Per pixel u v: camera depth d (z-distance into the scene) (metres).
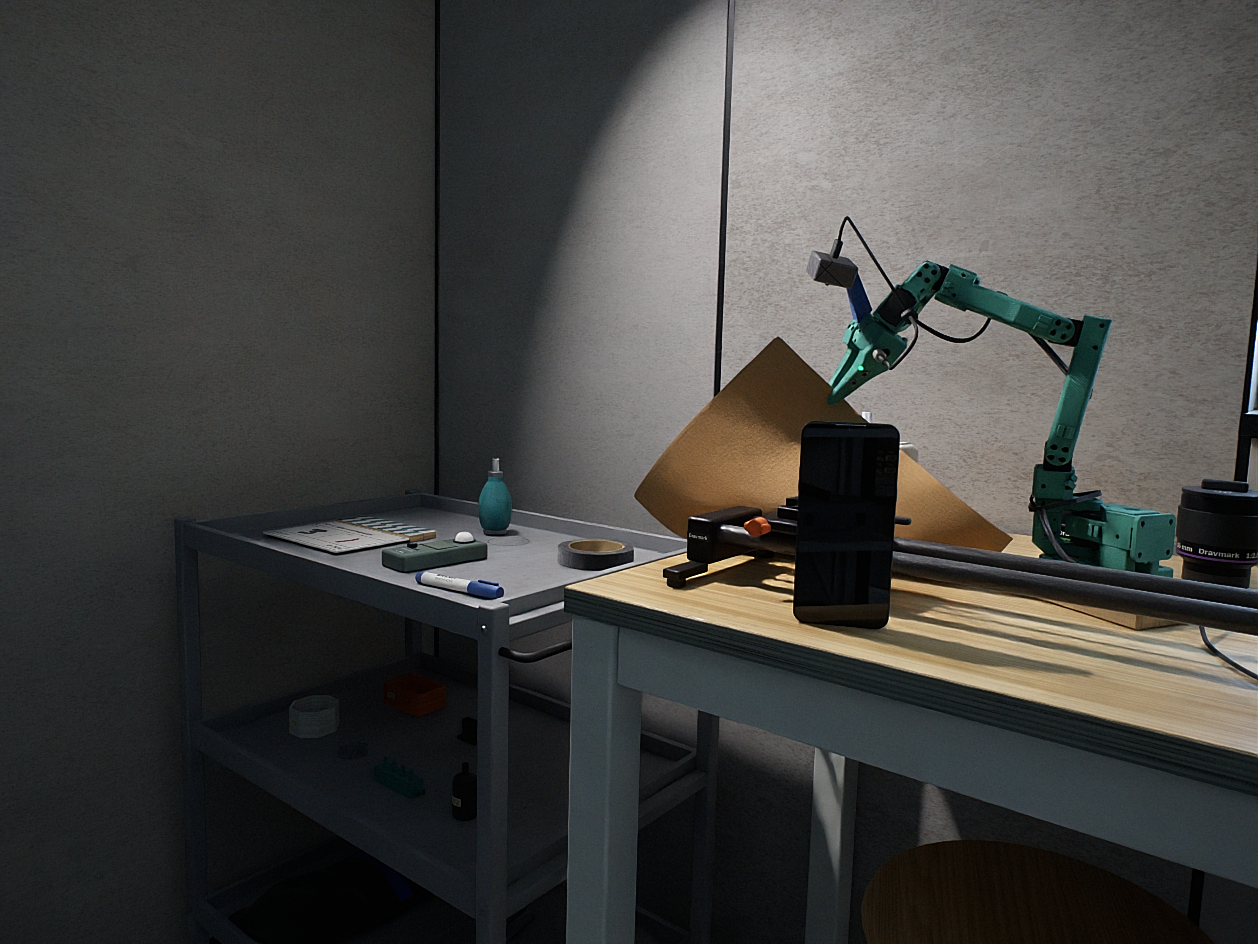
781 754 1.382
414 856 1.023
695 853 1.309
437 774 1.270
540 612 0.974
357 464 1.700
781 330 1.328
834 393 0.921
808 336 1.301
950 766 0.605
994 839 1.185
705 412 0.969
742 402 0.955
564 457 1.626
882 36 1.199
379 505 1.597
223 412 1.481
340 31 1.588
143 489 1.390
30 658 1.286
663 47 1.423
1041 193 1.090
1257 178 0.955
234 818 1.564
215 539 1.268
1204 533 0.858
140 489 1.386
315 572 1.110
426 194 1.771
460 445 1.805
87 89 1.277
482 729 0.927
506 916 0.966
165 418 1.407
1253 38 0.948
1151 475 1.038
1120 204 1.038
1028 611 0.761
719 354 1.402
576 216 1.565
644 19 1.442
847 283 0.890
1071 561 0.759
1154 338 1.026
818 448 0.691
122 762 1.403
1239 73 0.958
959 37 1.137
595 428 1.573
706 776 1.283
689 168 1.409
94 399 1.322
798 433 0.939
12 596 1.261
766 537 0.806
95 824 1.379
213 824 1.534
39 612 1.290
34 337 1.253
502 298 1.697
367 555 1.254
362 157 1.647
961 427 1.172
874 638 0.674
